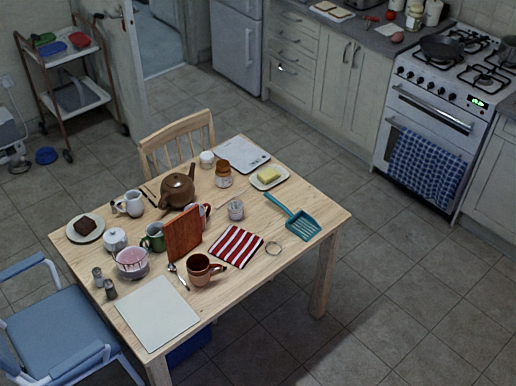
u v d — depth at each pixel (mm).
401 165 2932
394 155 2929
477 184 2693
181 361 2322
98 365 1689
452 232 2957
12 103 3314
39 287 2607
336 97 3232
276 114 3753
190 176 2052
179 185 1938
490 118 2417
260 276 1790
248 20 3466
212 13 3752
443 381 2295
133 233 1917
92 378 2264
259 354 2376
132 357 2345
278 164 2197
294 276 2705
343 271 2737
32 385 1423
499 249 2863
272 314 2534
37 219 2948
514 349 2416
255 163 2195
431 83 2565
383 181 3258
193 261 1745
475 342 2442
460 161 2602
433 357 2382
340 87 3149
